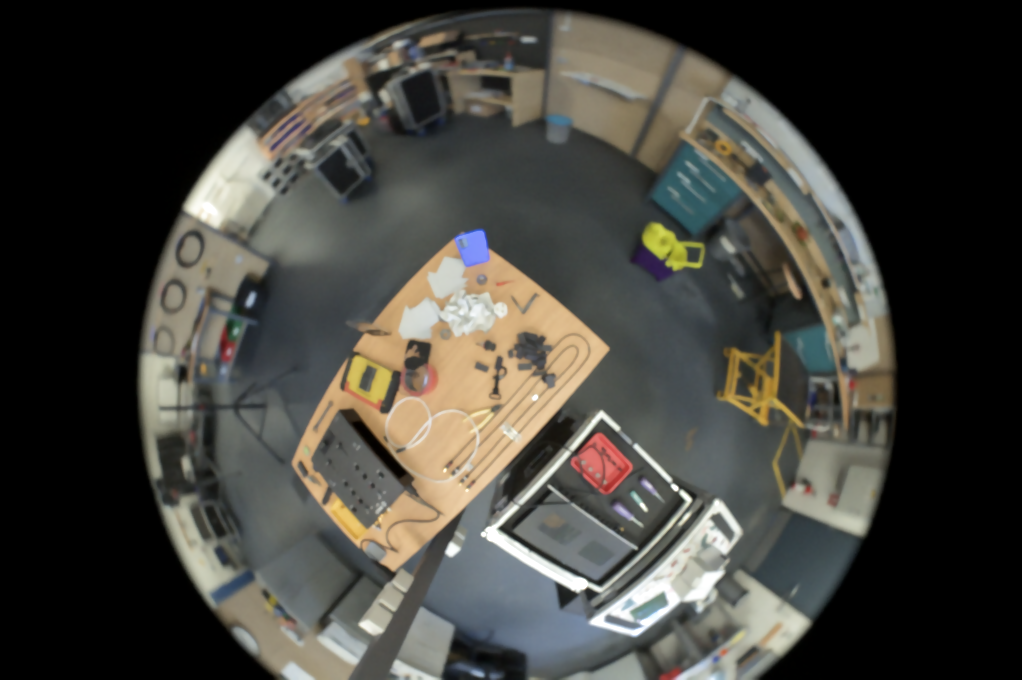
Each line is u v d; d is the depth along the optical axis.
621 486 0.715
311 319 1.460
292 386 1.440
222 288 0.861
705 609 1.113
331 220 1.501
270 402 1.436
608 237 1.472
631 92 0.642
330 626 0.628
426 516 0.660
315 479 0.653
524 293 0.684
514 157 1.510
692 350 1.440
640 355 1.439
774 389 0.810
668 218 1.484
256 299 1.296
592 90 0.881
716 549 0.568
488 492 1.411
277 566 0.699
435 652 0.915
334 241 1.488
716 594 1.324
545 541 0.667
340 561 1.333
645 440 1.419
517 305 0.678
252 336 1.464
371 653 0.180
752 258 1.323
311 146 0.768
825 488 0.727
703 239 1.479
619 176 1.502
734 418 1.419
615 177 1.501
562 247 1.468
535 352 0.640
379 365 0.659
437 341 0.679
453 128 1.545
